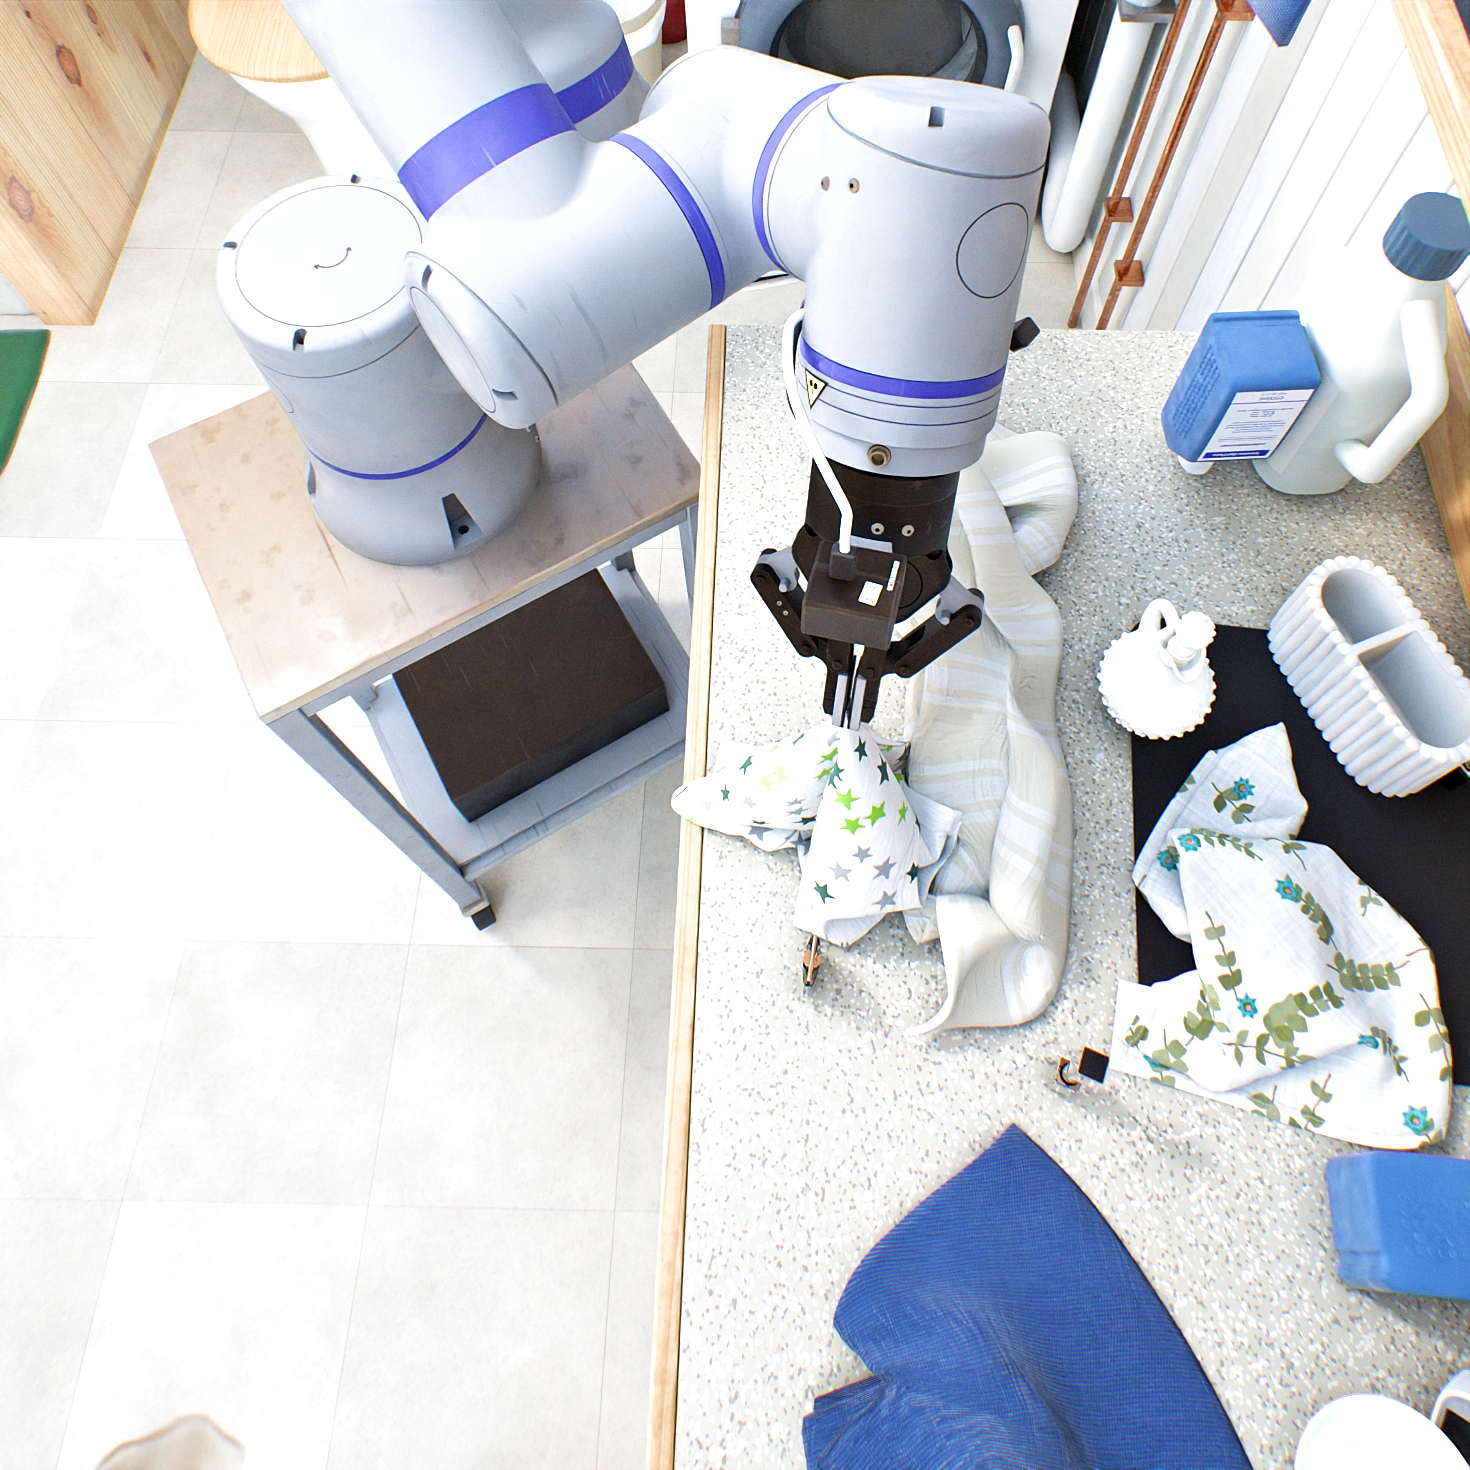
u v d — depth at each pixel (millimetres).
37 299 2154
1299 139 1326
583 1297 1478
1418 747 813
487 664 1551
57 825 1762
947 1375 681
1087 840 867
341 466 943
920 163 512
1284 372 866
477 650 1560
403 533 1002
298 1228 1513
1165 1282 734
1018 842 798
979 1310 710
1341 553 983
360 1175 1542
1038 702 896
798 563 651
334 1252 1500
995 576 876
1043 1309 718
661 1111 1579
